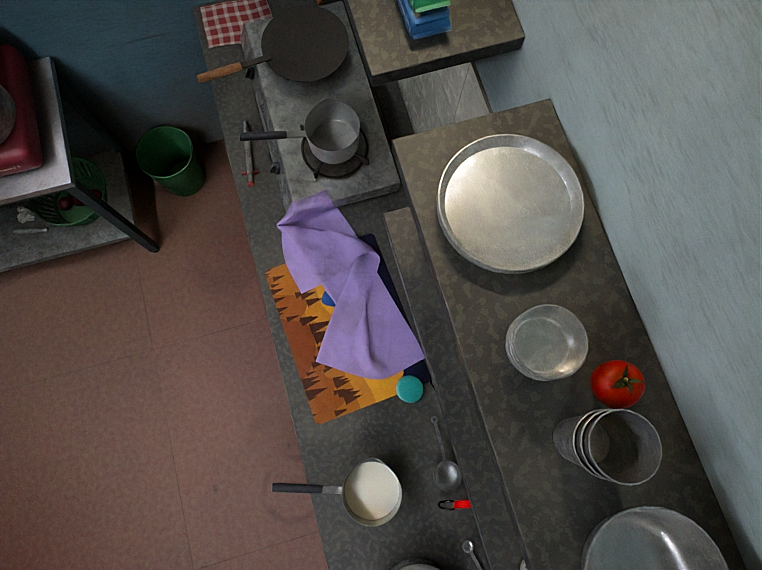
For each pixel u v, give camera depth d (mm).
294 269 1548
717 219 520
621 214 677
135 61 1926
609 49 613
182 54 1956
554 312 641
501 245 704
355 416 1453
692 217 553
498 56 913
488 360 683
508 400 671
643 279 668
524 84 845
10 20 1635
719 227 520
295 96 1591
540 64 778
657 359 684
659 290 642
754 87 442
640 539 631
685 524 589
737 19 441
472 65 1025
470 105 1093
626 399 628
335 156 1445
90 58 1858
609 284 707
